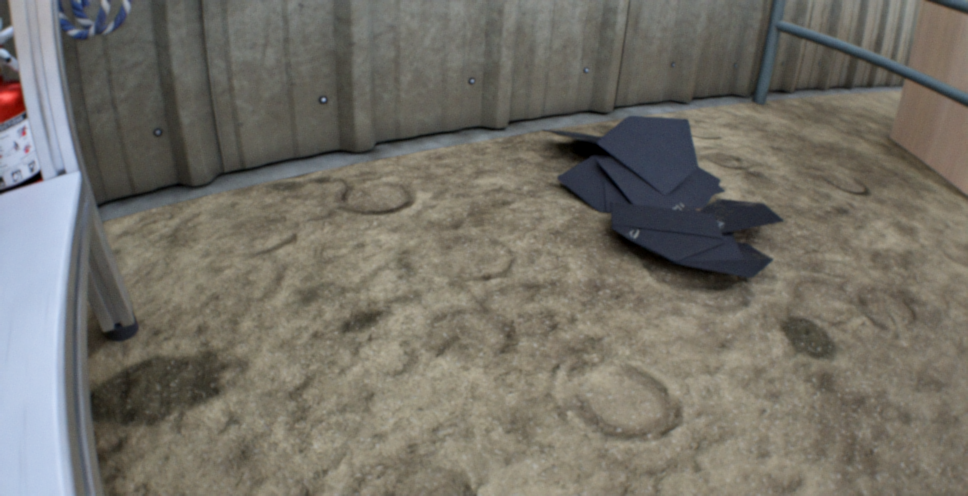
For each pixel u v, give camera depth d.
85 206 0.460
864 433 0.481
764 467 0.458
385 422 0.505
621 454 0.480
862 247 0.829
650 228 0.786
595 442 0.493
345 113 0.991
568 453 0.481
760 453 0.473
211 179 0.911
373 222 0.826
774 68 1.647
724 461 0.468
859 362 0.581
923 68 1.231
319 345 0.592
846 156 1.231
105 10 0.561
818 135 1.355
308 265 0.722
